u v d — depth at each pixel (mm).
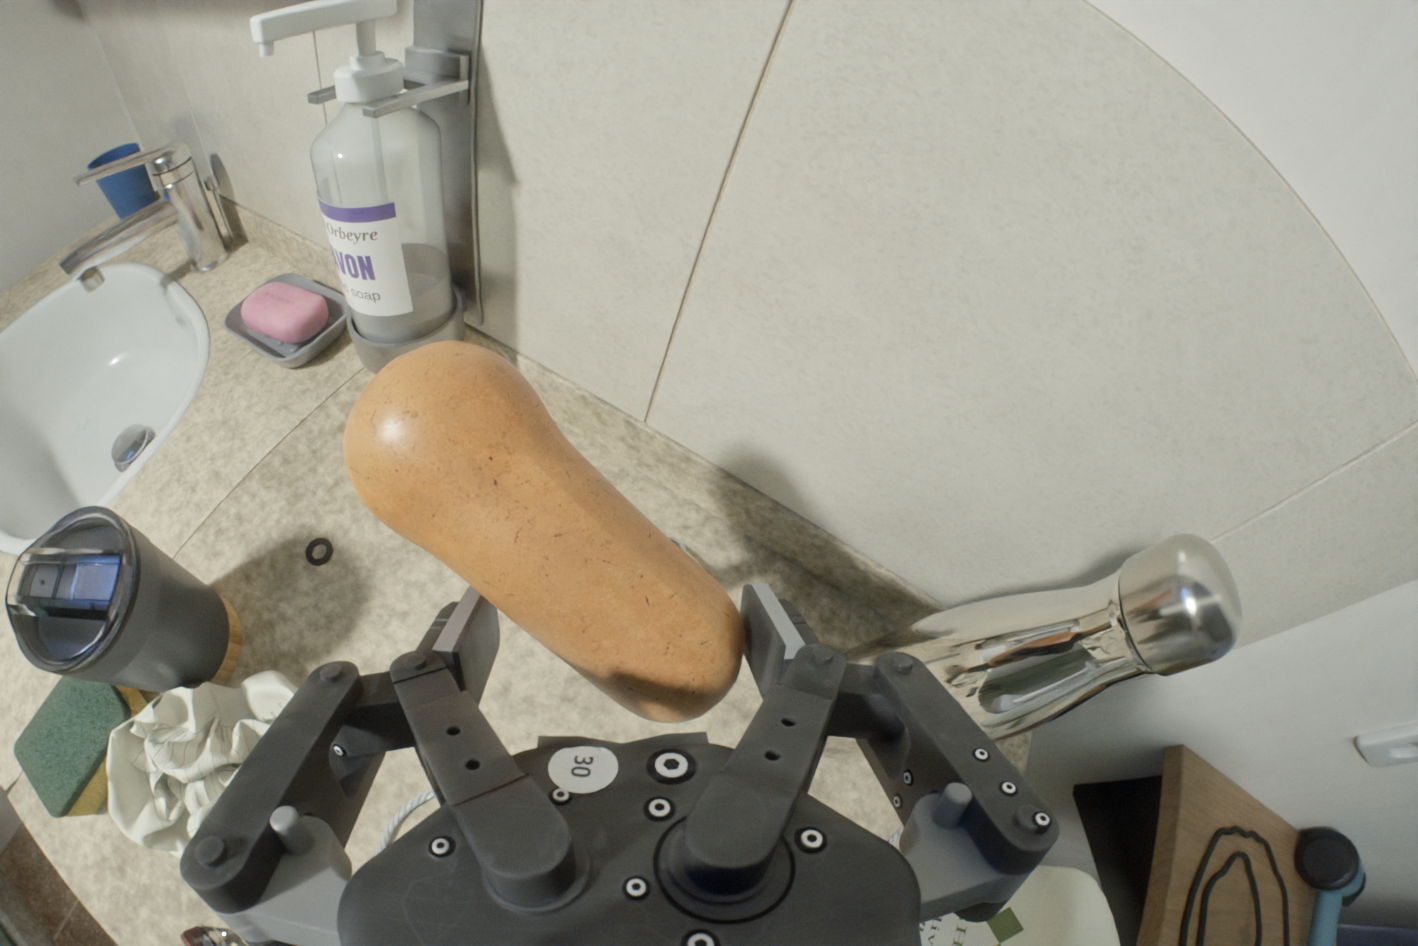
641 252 220
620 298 249
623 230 214
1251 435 127
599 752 77
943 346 186
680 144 169
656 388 294
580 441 364
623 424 329
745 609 145
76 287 286
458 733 72
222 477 267
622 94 159
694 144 167
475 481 105
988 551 260
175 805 155
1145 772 376
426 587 283
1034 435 193
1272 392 111
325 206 168
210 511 254
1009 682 150
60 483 297
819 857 58
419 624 271
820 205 166
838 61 120
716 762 76
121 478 233
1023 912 165
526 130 187
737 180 172
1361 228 61
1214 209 88
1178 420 146
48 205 270
